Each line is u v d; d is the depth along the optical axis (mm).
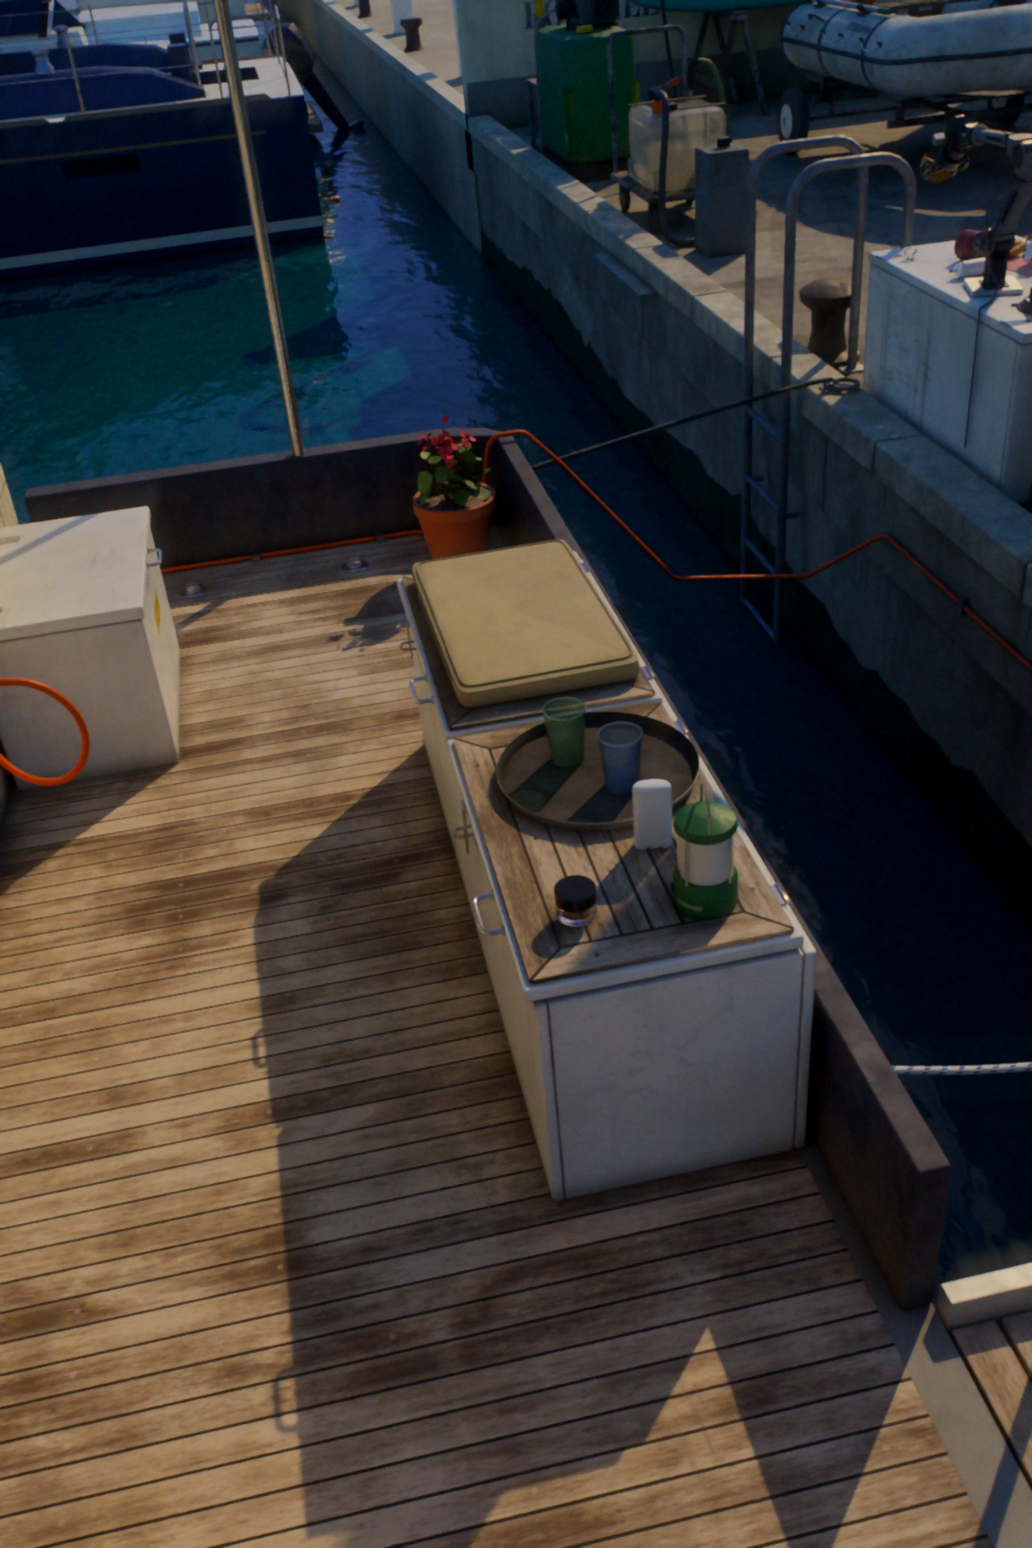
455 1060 2472
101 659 3197
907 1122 1892
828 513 5017
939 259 4614
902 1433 1834
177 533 4312
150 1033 2593
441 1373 1960
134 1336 2050
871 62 7899
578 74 8659
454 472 4072
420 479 4080
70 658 3181
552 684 2590
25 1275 2157
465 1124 2344
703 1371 1931
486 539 4137
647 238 7054
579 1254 2109
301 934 2801
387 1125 2356
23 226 11855
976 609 4028
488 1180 2241
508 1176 2244
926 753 4585
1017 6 7335
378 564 4271
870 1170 2005
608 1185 2196
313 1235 2177
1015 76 7408
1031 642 3751
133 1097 2458
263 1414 1929
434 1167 2272
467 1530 1773
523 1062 2269
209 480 4243
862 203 5103
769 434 5478
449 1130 2336
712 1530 1748
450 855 2985
